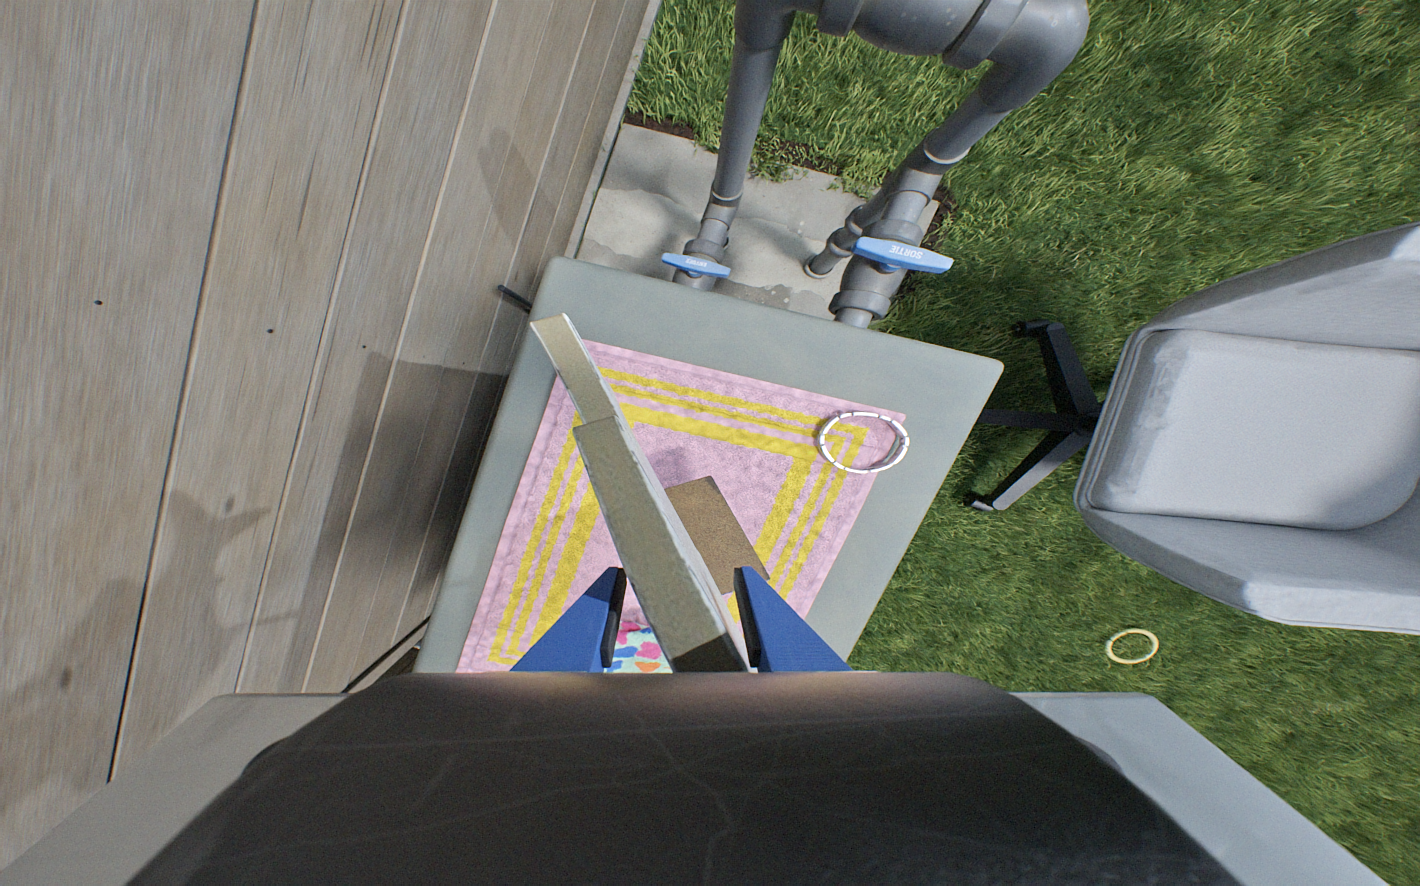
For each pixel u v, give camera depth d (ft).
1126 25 3.056
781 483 1.239
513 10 1.774
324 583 2.060
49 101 0.769
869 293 1.883
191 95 0.944
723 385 1.190
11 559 0.958
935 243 3.337
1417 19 2.968
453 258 2.029
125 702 1.350
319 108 1.210
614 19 2.616
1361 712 4.012
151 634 1.338
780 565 1.286
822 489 1.241
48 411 0.922
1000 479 3.626
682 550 0.333
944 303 3.367
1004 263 3.377
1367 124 3.101
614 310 1.169
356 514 2.082
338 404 1.704
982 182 3.272
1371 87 3.132
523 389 1.210
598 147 3.125
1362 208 3.280
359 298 1.600
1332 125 3.160
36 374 0.884
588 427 0.429
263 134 1.105
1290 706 3.973
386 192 1.531
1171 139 3.207
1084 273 3.327
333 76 1.212
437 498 2.862
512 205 2.346
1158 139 3.078
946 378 1.193
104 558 1.131
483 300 2.441
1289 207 3.223
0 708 1.044
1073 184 3.208
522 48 1.918
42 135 0.776
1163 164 3.207
